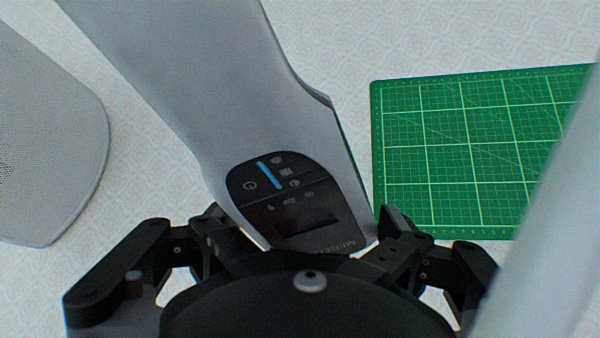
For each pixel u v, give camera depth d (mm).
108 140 505
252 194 140
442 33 469
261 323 51
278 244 175
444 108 420
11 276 454
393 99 440
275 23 544
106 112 541
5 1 742
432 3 494
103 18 80
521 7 460
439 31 471
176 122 105
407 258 114
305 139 121
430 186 385
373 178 403
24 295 438
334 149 133
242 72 95
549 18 444
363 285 63
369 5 518
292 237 172
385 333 51
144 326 92
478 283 112
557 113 389
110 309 94
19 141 372
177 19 82
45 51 639
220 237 119
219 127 108
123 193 471
